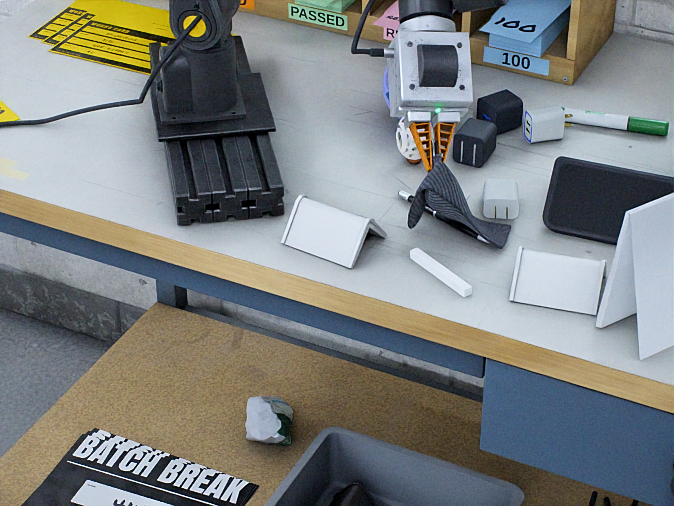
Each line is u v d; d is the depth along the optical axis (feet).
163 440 7.897
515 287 5.227
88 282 9.495
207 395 8.189
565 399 5.118
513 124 6.143
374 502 7.393
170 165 5.701
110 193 5.795
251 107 6.011
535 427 5.244
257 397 7.771
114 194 5.789
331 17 6.853
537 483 7.633
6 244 9.657
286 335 8.711
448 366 5.369
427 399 8.161
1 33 6.885
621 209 5.489
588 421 5.123
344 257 5.400
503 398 5.241
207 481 7.630
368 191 5.804
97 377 8.313
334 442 7.444
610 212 5.498
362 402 8.141
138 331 8.645
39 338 9.754
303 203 5.498
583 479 5.268
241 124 5.903
